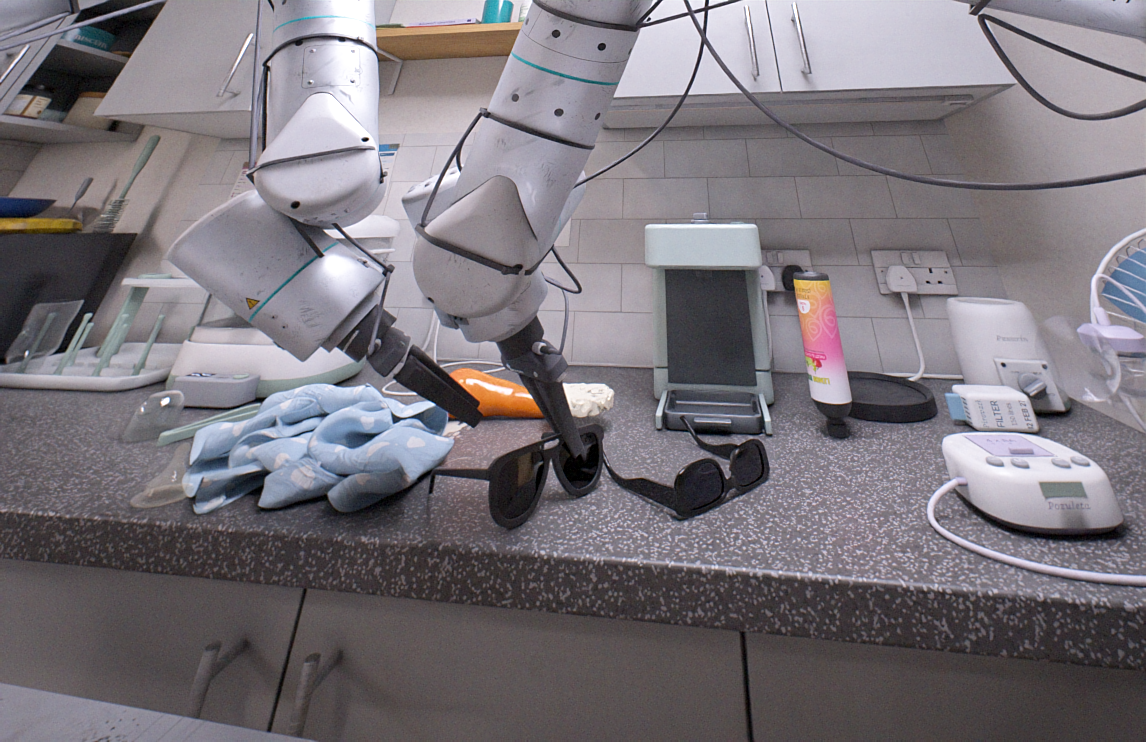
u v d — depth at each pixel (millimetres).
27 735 225
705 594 379
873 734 355
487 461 560
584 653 394
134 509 466
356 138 465
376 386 822
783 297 962
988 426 637
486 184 381
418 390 462
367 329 486
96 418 687
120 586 454
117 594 451
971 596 361
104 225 1151
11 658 437
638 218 1079
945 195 1023
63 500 482
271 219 500
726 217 1056
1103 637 343
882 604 364
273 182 421
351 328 477
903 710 358
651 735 367
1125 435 627
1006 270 946
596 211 1099
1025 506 430
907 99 907
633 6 399
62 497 487
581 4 383
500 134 387
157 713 235
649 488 480
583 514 457
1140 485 506
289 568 419
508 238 368
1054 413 700
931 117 1089
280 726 394
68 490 500
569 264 1046
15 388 815
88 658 430
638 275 1017
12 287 975
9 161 1345
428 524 442
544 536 425
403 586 404
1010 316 759
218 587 444
